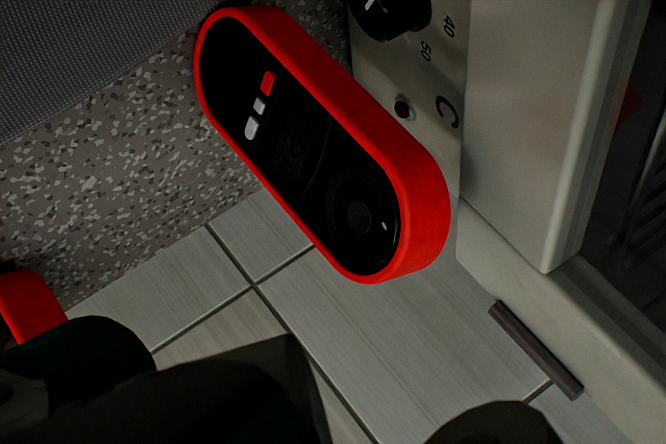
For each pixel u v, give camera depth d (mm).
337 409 625
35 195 323
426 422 614
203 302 682
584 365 297
